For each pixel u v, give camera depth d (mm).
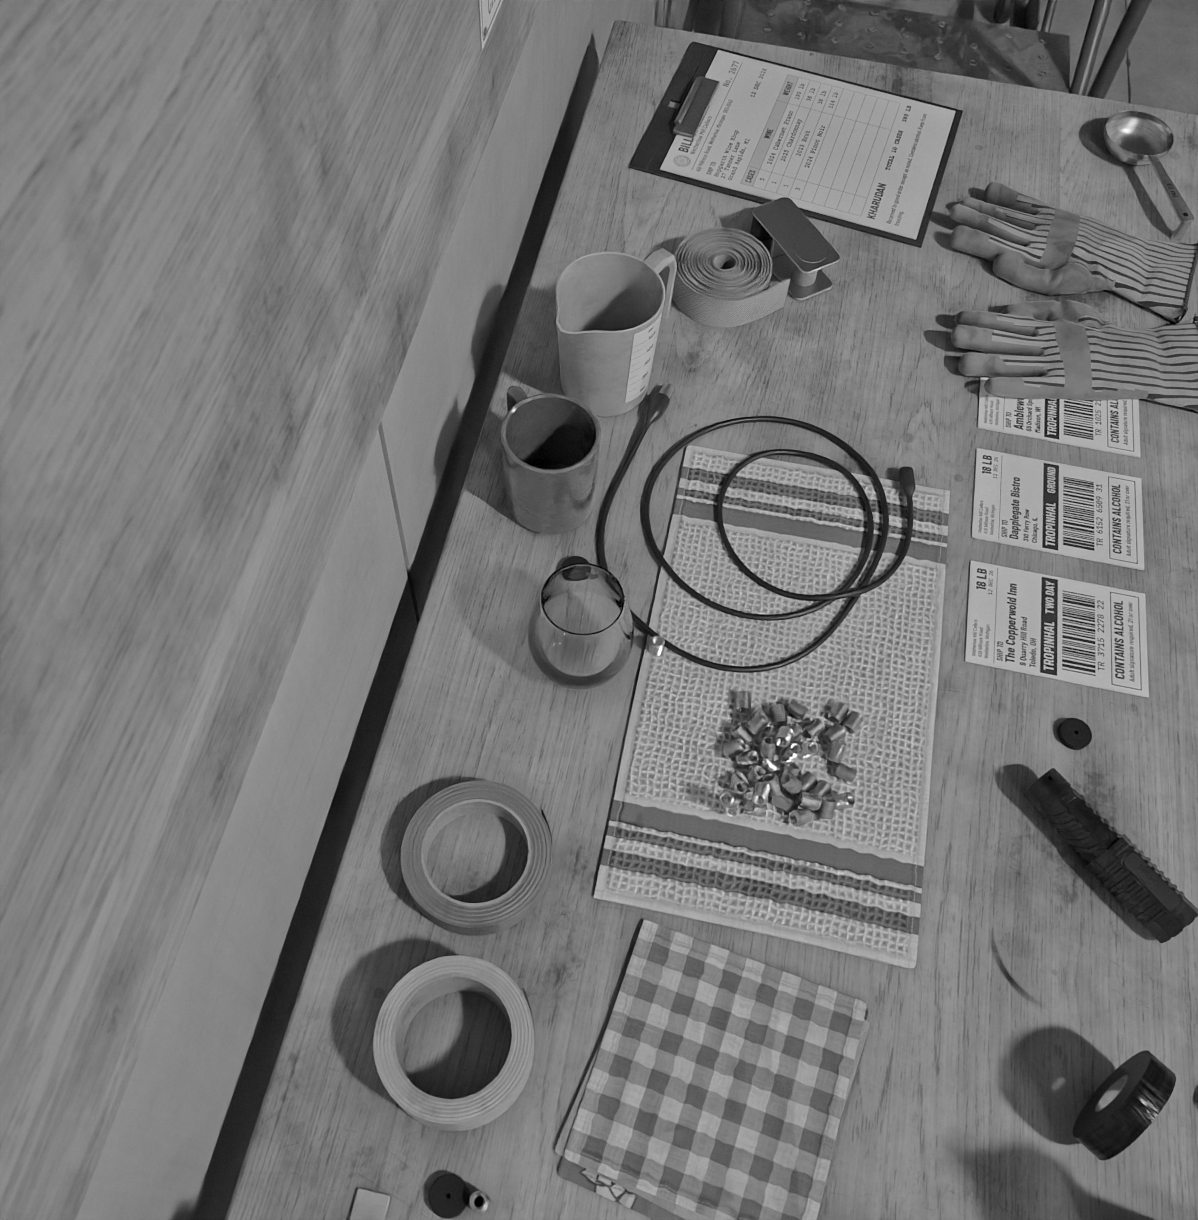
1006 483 1052
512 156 1111
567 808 886
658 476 1044
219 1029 756
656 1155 765
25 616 402
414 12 686
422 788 890
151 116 420
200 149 461
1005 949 845
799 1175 762
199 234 474
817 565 999
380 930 836
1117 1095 749
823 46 2015
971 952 843
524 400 958
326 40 564
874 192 1232
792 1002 817
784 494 1035
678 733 917
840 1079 793
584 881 859
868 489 1041
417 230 781
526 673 941
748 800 877
